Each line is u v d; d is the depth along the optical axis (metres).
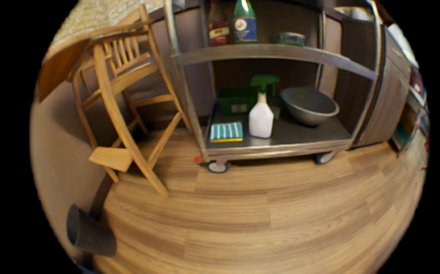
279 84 0.730
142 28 0.463
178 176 0.634
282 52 0.237
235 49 0.243
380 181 0.339
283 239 0.347
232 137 0.499
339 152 0.608
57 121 0.165
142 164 0.408
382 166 0.399
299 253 0.281
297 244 0.315
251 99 0.575
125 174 0.648
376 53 0.138
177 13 0.441
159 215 0.459
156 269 0.244
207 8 0.437
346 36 0.362
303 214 0.407
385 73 0.190
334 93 0.708
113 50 0.509
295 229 0.367
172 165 0.695
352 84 0.478
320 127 0.518
